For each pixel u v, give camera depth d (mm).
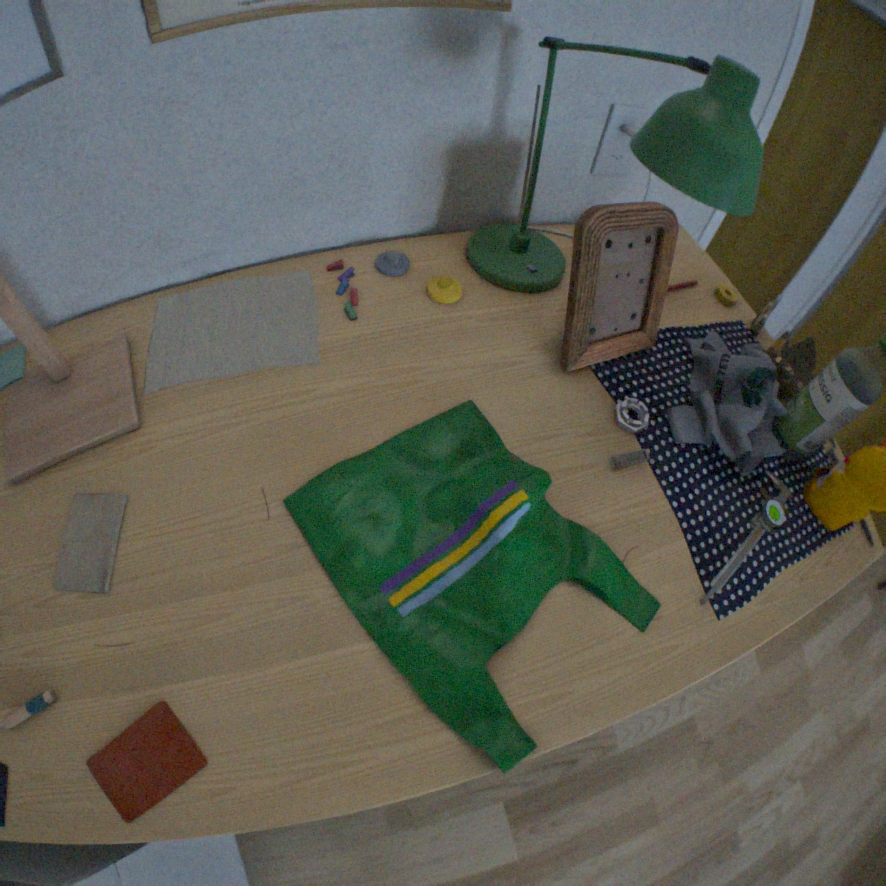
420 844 1091
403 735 436
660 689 444
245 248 688
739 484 544
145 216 578
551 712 441
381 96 507
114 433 571
